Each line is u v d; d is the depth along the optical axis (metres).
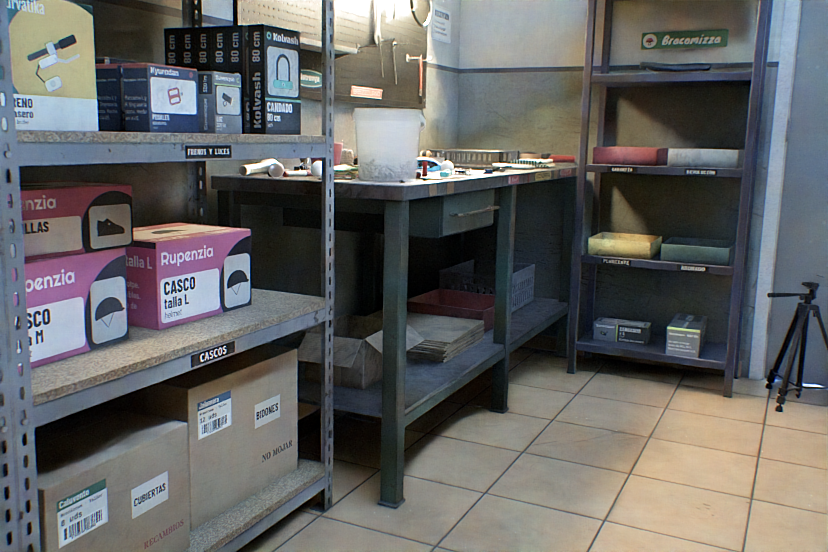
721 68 3.348
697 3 3.354
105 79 1.525
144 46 2.052
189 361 1.624
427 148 3.620
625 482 2.396
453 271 3.593
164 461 1.637
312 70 2.706
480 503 2.233
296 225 2.513
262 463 2.010
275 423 2.042
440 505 2.216
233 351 1.748
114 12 1.957
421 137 3.553
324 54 2.010
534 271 3.829
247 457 1.955
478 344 2.914
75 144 1.326
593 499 2.274
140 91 1.491
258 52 1.789
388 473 2.187
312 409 2.924
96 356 1.525
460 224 2.416
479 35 3.787
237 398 1.899
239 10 2.343
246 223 2.490
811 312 3.330
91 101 1.458
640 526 2.124
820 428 2.884
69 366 1.458
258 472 1.999
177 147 1.538
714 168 3.106
